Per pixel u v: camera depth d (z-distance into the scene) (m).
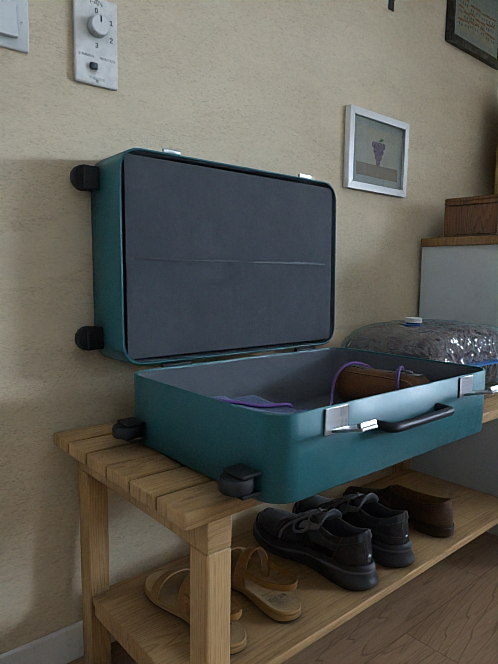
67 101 0.923
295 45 1.256
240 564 0.980
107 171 0.904
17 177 0.882
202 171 0.985
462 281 1.565
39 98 0.892
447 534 1.195
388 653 1.049
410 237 1.637
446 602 1.216
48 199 0.918
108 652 1.001
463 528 1.246
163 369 0.943
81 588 1.027
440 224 1.742
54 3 0.893
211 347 1.029
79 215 0.956
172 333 0.969
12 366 0.905
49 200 0.919
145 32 1.005
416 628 1.125
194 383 0.988
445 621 1.149
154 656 0.817
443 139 1.707
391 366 1.136
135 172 0.897
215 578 0.681
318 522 1.060
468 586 1.280
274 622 0.901
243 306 1.074
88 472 0.934
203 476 0.748
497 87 1.907
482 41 1.788
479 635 1.104
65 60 0.914
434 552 1.136
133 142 1.011
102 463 0.795
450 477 1.634
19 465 0.928
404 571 1.062
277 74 1.228
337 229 1.414
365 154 1.442
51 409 0.956
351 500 1.158
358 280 1.491
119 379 1.039
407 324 1.298
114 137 0.985
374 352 1.169
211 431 0.721
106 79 0.954
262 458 0.648
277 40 1.218
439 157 1.702
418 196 1.645
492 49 1.838
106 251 0.925
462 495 1.435
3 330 0.890
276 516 1.165
